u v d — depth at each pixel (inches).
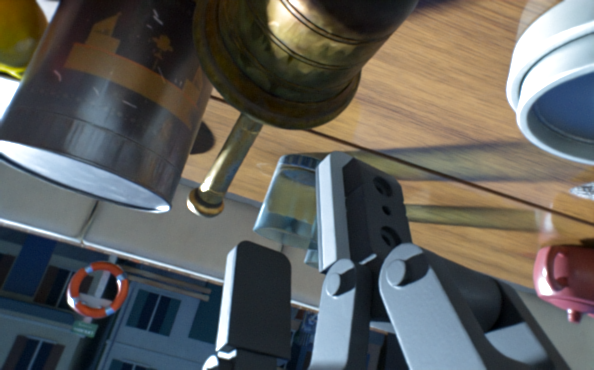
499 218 22.17
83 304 229.83
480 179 18.54
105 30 11.75
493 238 25.40
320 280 79.59
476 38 11.27
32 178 74.71
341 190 4.95
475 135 15.47
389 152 18.36
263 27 7.98
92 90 11.32
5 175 74.01
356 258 4.34
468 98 13.62
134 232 75.38
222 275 76.53
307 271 79.41
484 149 16.20
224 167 10.60
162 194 12.39
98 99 11.30
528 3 9.96
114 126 11.32
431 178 19.72
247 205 81.22
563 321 87.11
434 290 3.16
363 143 18.21
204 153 24.92
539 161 16.02
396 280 3.40
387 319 3.81
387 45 12.33
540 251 24.16
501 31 10.87
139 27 11.95
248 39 8.41
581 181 16.60
